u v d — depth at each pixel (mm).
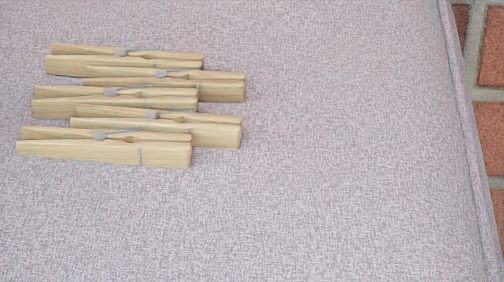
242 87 542
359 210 490
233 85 542
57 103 528
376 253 469
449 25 633
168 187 494
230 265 458
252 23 607
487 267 476
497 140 783
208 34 597
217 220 479
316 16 615
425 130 540
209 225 477
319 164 513
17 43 584
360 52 591
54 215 471
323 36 601
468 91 588
